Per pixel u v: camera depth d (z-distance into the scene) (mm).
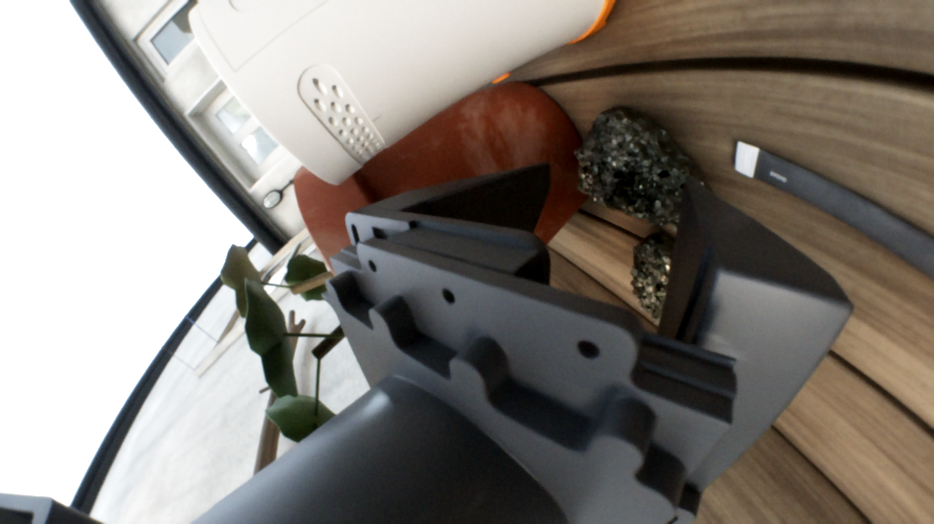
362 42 52
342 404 393
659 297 134
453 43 62
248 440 454
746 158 68
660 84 85
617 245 201
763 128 58
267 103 51
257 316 122
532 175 105
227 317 1591
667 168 90
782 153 56
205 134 1597
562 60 123
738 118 65
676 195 90
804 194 52
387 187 135
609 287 262
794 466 88
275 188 1964
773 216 71
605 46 94
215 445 512
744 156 68
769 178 62
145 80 1138
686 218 61
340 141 71
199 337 1958
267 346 126
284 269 1633
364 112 67
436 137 144
